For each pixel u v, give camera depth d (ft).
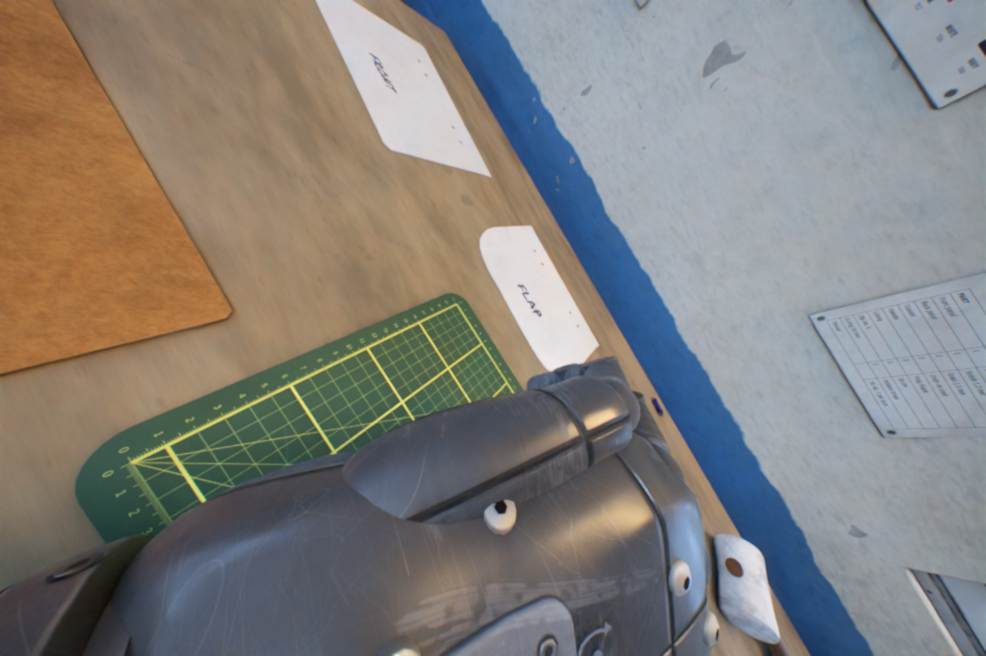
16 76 0.416
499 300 0.982
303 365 0.507
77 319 0.363
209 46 0.646
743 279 1.289
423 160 1.021
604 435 0.166
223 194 0.540
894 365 1.069
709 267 1.359
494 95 1.804
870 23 0.869
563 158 1.648
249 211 0.559
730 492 1.673
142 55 0.545
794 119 1.032
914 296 0.984
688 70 1.173
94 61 0.491
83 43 0.491
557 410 0.168
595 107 1.447
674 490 0.166
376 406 0.562
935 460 1.090
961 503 1.084
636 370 1.544
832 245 1.076
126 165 0.458
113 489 0.330
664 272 1.499
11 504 0.291
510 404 0.173
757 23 1.013
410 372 0.640
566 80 1.494
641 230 1.503
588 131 1.508
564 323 1.213
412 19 1.466
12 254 0.350
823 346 1.189
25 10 0.453
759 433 1.463
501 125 1.845
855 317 1.093
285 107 0.716
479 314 0.884
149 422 0.367
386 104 1.002
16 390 0.318
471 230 1.042
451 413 0.170
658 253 1.487
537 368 0.968
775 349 1.300
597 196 1.594
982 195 0.845
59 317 0.354
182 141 0.531
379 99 0.987
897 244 0.977
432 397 0.651
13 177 0.376
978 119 0.810
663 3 1.154
